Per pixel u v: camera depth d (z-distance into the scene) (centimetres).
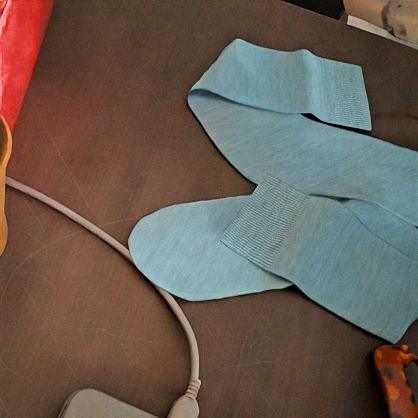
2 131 38.6
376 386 43.0
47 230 47.1
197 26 59.1
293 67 56.7
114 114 53.0
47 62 55.3
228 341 43.8
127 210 48.5
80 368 42.1
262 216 48.5
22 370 41.8
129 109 53.4
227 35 58.9
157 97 54.3
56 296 44.5
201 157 51.5
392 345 43.5
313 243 46.4
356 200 49.5
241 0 61.6
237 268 46.4
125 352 42.9
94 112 52.9
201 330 44.1
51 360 42.2
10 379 41.4
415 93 57.4
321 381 42.9
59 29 57.5
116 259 46.3
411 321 44.8
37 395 41.0
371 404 42.3
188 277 45.7
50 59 55.5
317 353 43.9
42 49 56.1
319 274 46.2
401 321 44.5
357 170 51.8
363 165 52.2
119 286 45.3
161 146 51.7
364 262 47.2
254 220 48.3
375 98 56.5
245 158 51.5
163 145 51.8
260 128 53.2
